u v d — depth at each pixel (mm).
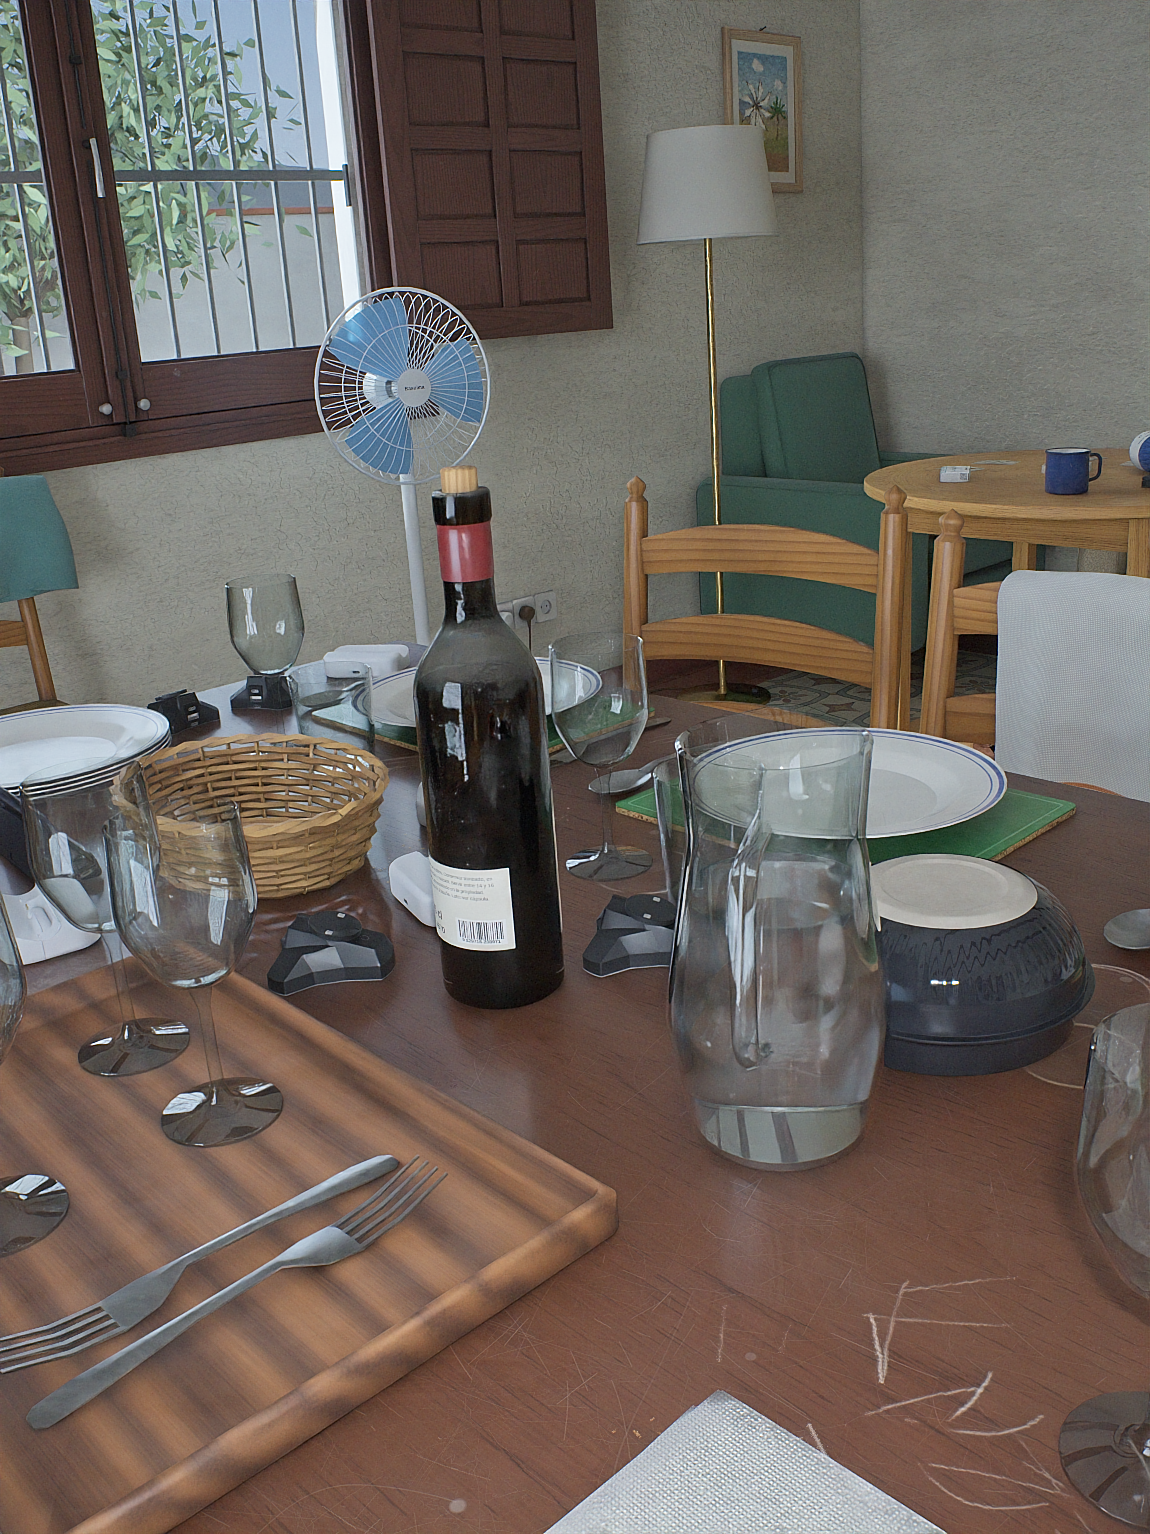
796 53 4167
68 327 2816
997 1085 697
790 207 4310
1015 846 977
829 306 4539
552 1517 464
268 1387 524
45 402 2804
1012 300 4267
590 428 3905
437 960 872
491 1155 657
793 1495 459
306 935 851
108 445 2916
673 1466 475
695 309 4104
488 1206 624
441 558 745
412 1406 516
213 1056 767
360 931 858
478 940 788
